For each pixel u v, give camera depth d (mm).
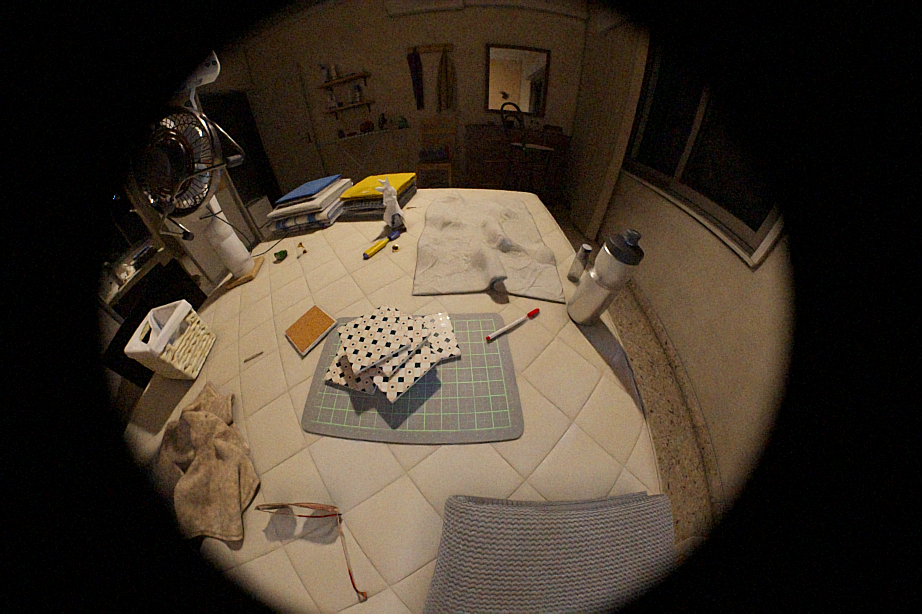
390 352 307
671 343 857
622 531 109
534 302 438
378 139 2184
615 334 378
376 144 2236
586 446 242
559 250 575
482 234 619
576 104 1584
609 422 260
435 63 1461
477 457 251
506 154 1897
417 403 304
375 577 139
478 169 2067
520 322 404
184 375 279
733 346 466
